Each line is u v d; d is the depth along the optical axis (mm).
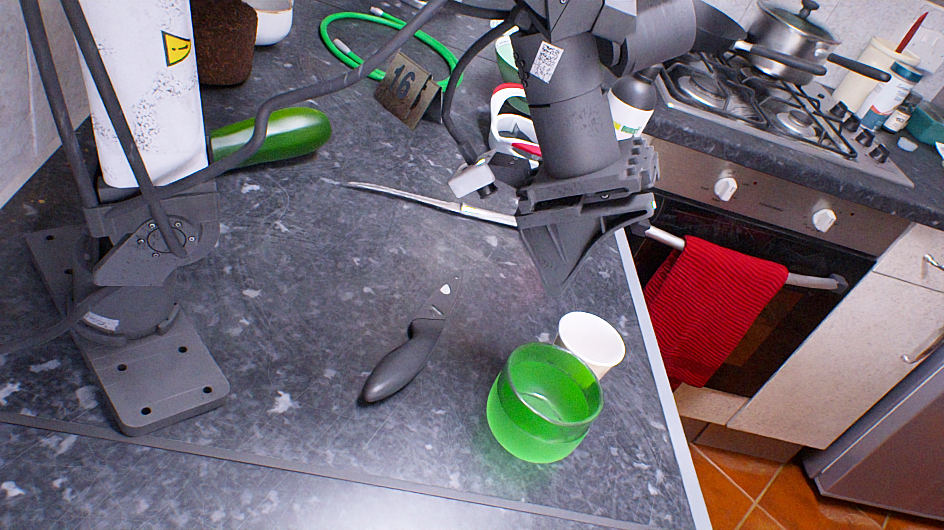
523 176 519
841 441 1890
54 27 565
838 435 1861
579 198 498
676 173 1319
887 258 1467
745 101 1459
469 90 1021
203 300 545
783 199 1364
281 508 440
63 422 432
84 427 435
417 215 734
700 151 1264
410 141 847
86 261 446
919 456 1805
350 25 1045
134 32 349
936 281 1512
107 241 451
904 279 1506
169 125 387
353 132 816
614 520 523
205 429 463
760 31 1520
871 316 1576
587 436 580
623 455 578
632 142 522
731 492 1869
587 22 422
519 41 457
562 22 416
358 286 619
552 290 551
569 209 487
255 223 634
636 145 512
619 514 530
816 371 1693
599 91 472
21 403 433
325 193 706
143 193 384
